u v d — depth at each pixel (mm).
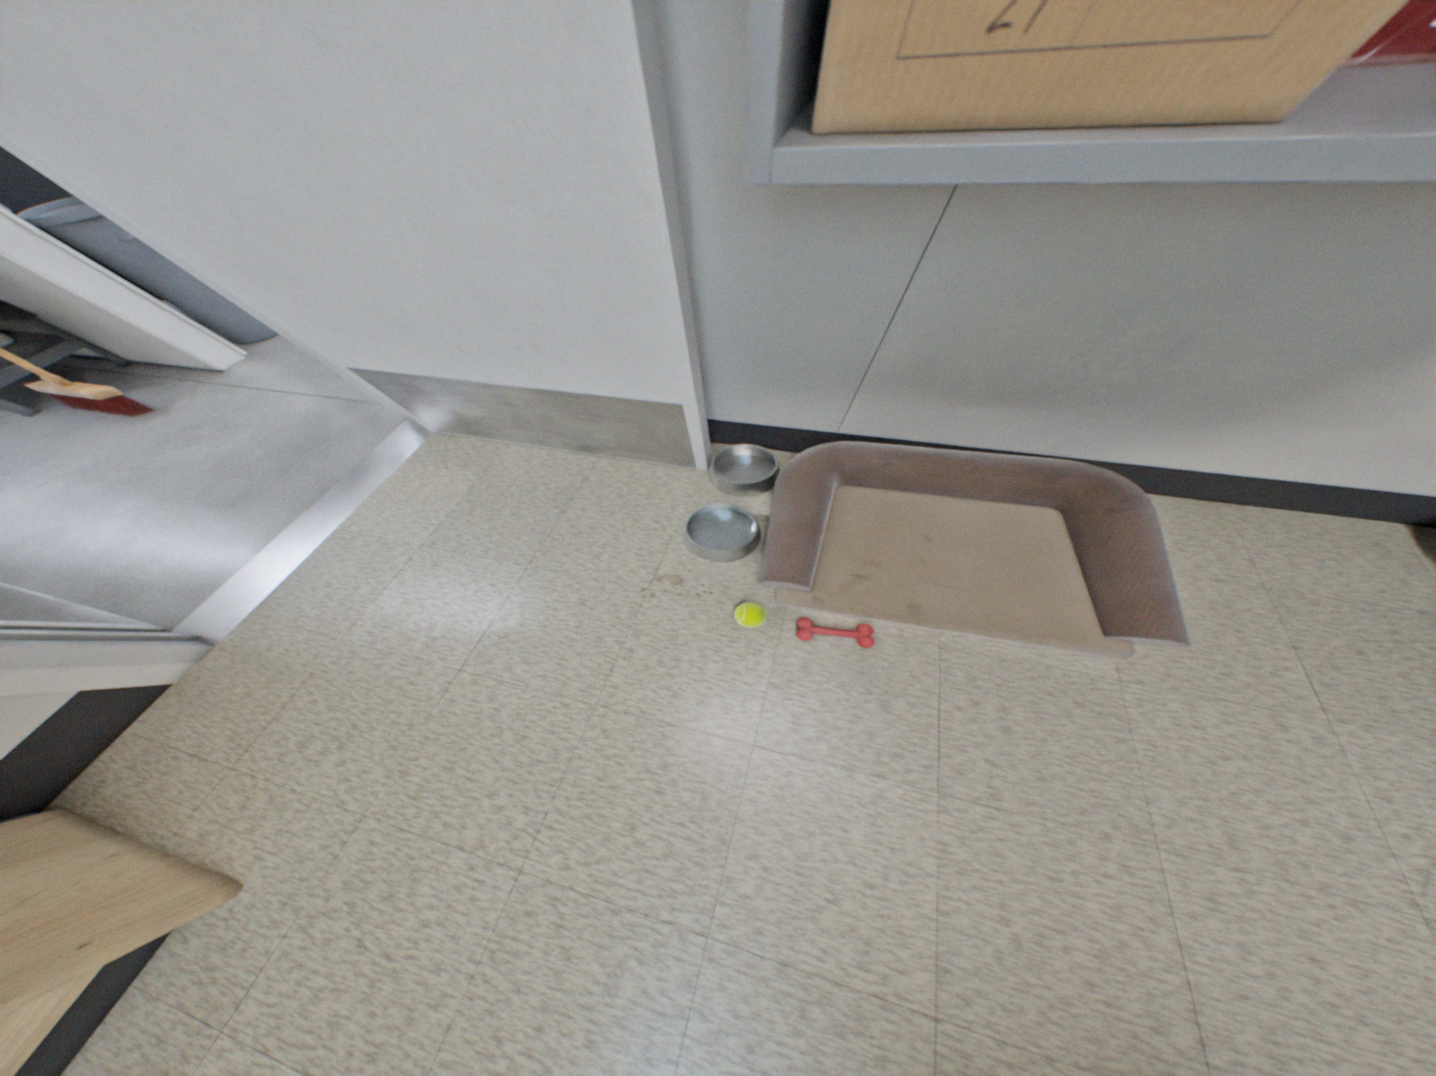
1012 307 447
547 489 848
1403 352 408
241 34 277
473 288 465
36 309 1057
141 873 484
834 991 415
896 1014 404
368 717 604
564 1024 415
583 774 543
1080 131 187
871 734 547
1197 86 169
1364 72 213
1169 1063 376
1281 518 695
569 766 549
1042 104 184
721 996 419
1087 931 428
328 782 557
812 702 575
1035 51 169
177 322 1103
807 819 499
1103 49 165
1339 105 184
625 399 627
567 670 625
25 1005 370
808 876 468
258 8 261
